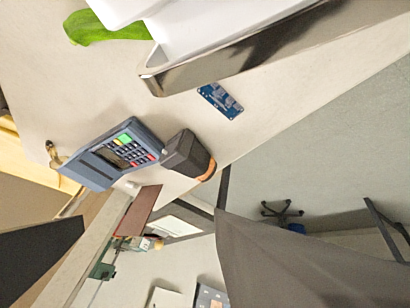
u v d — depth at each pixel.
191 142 0.249
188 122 0.251
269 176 1.875
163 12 0.077
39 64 0.232
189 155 0.236
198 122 0.247
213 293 2.039
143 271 1.821
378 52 0.156
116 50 0.196
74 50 0.207
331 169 1.619
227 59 0.058
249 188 2.131
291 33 0.050
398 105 1.123
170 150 0.236
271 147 1.558
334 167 1.593
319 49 0.160
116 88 0.233
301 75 0.177
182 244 2.173
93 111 0.274
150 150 0.274
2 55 0.235
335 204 2.013
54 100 0.273
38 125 0.329
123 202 0.480
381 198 1.782
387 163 1.456
